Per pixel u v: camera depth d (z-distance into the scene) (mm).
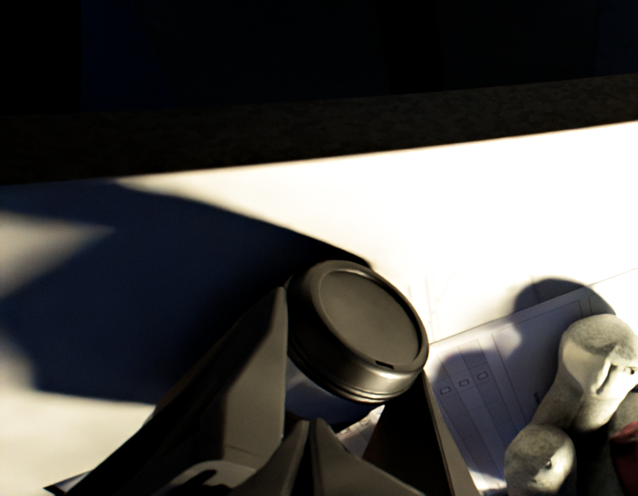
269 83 619
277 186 254
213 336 293
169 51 574
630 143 308
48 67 331
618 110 304
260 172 248
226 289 278
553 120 292
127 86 1015
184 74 590
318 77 630
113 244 248
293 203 262
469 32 655
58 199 230
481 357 378
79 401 292
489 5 645
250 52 596
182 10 558
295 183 256
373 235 287
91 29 954
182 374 302
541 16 673
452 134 274
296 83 627
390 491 135
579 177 310
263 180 250
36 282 248
